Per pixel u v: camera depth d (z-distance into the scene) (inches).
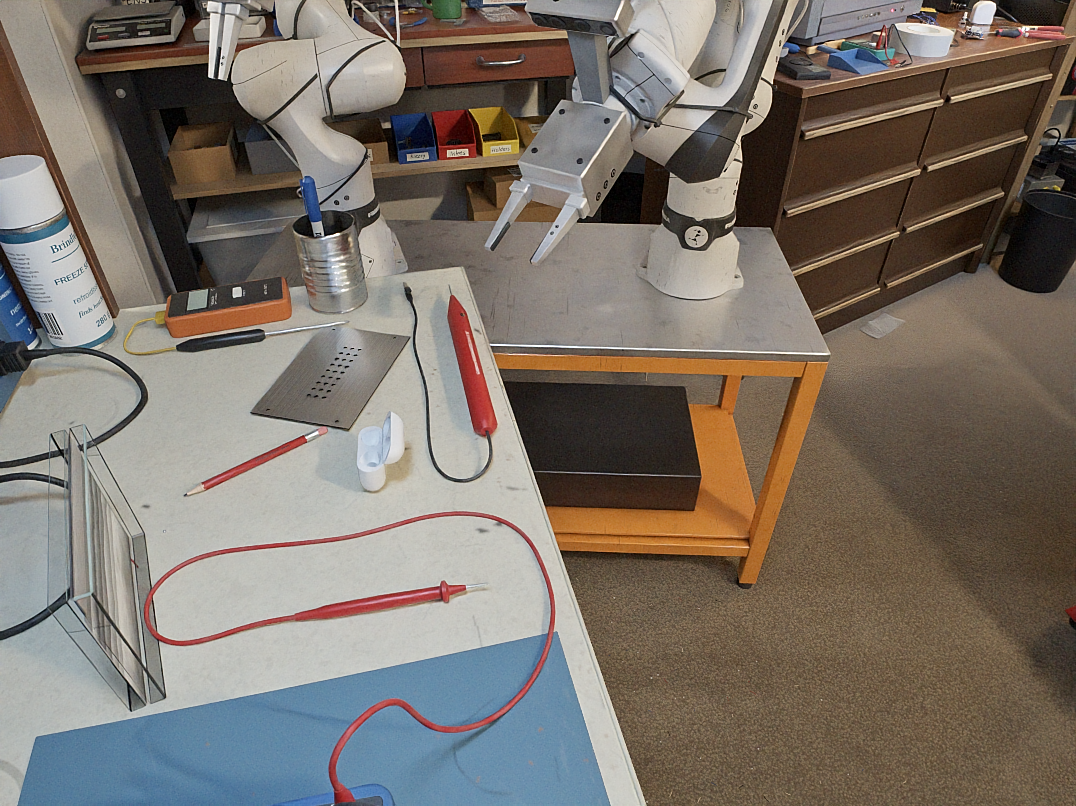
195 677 17.48
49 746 15.95
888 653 52.23
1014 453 69.06
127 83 61.97
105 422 25.10
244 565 20.20
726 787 44.90
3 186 23.67
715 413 64.91
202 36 61.97
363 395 25.98
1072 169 98.64
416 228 54.85
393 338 28.94
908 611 55.06
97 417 25.31
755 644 52.98
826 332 85.57
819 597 56.20
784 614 55.00
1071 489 65.16
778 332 43.53
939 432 71.55
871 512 63.18
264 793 15.25
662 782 45.20
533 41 69.68
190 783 15.39
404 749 16.05
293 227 29.06
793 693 49.88
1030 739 46.86
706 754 46.58
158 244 76.49
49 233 25.36
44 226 25.12
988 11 79.34
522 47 69.79
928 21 77.90
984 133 79.88
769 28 28.56
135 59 59.98
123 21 61.83
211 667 17.70
